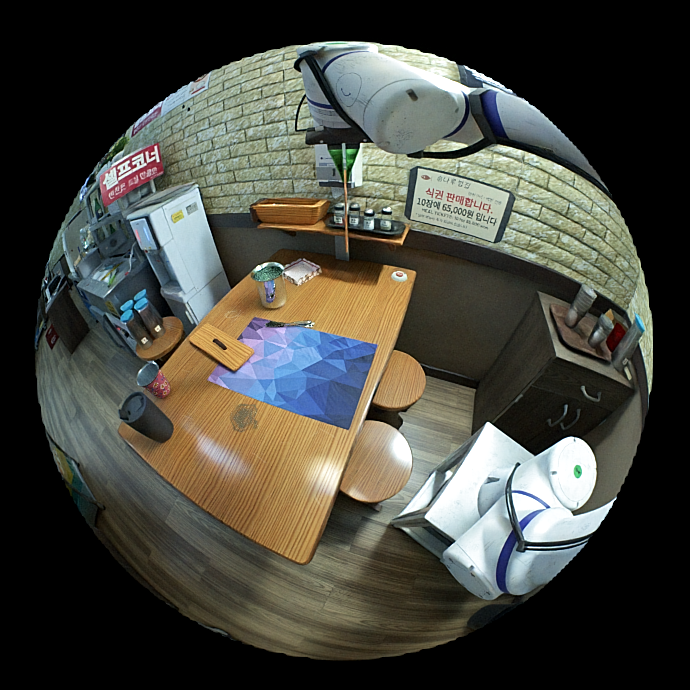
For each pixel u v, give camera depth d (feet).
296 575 2.716
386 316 2.711
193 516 3.192
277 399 2.057
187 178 3.360
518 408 2.828
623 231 1.305
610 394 1.908
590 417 2.328
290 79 1.775
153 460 1.641
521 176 1.891
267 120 2.333
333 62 0.420
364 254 3.562
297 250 3.792
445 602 2.243
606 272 1.989
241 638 1.554
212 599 2.189
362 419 1.939
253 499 1.522
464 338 3.994
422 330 4.241
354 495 2.358
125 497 3.136
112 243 4.336
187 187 3.061
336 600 2.445
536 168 1.723
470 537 1.013
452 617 1.975
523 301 3.032
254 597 2.381
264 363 2.310
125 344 4.801
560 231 2.101
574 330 2.229
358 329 2.587
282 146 2.621
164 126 2.399
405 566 2.779
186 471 1.617
